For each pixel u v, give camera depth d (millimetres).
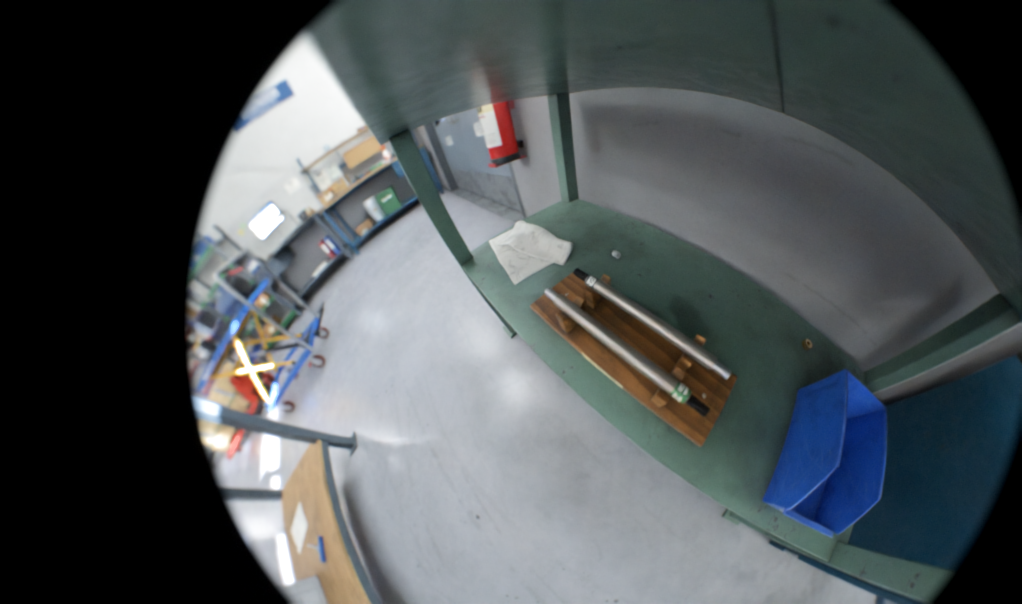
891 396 253
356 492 314
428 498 418
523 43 55
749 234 421
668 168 442
